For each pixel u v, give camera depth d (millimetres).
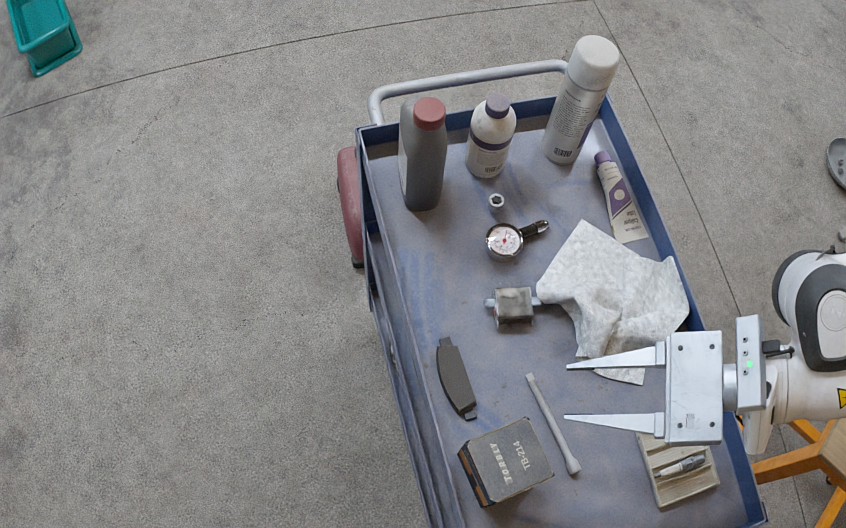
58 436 1649
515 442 796
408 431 1526
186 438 1679
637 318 939
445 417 910
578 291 929
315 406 1736
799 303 622
